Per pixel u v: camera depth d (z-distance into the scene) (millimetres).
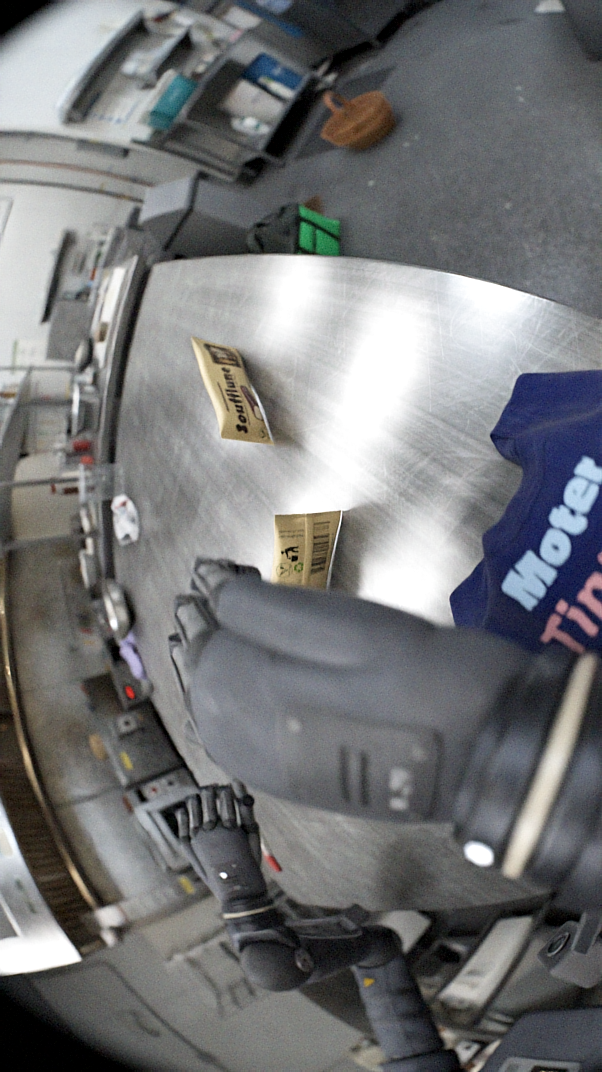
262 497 352
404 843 278
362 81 1045
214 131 1092
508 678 67
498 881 202
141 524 725
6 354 2114
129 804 1391
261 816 547
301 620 83
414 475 233
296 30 650
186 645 99
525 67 517
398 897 302
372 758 64
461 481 212
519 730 50
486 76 646
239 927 145
